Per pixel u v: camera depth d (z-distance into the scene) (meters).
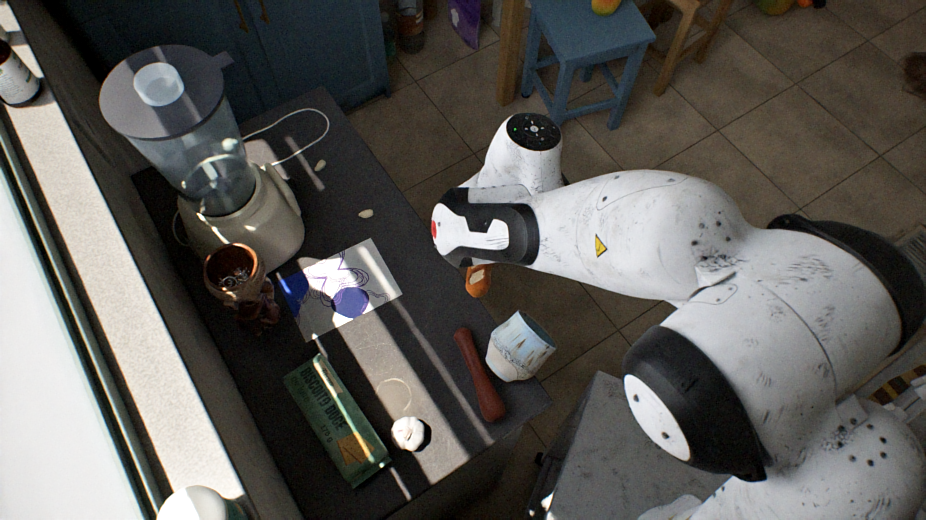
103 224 0.741
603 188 0.537
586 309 2.011
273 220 1.033
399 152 2.280
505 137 0.778
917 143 2.309
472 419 0.998
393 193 1.186
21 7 1.117
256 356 1.042
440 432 0.988
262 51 1.870
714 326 0.422
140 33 1.619
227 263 0.939
